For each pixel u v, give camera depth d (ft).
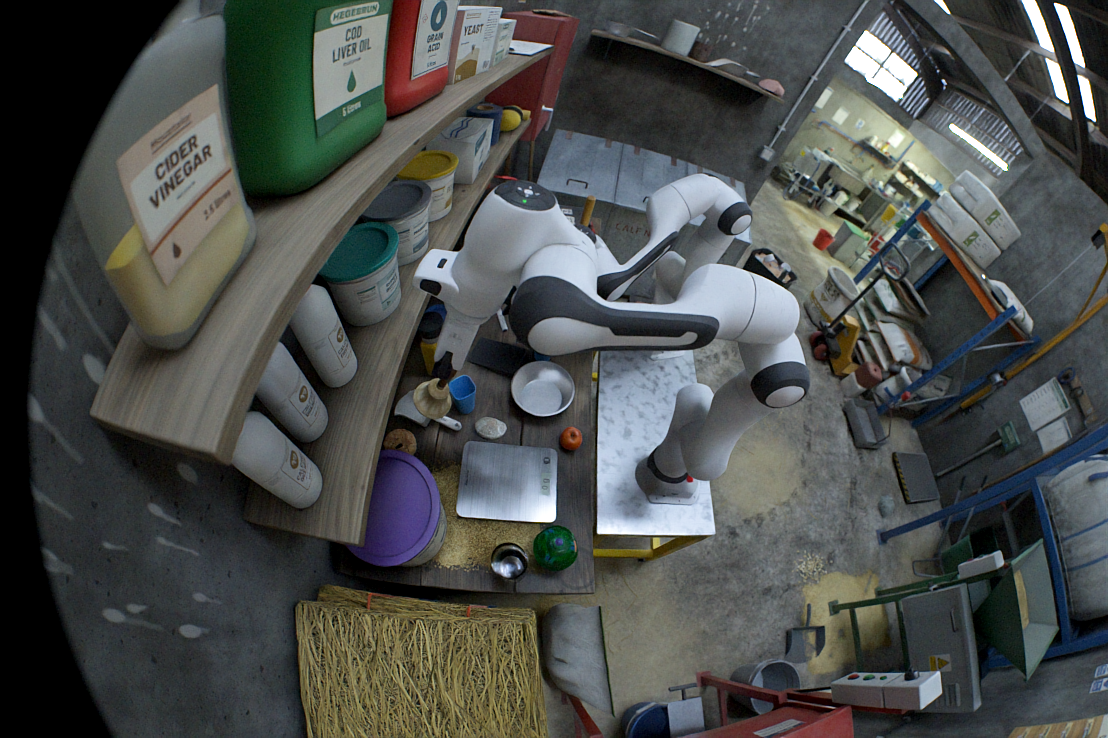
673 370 4.699
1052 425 6.399
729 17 4.192
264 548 1.000
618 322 1.289
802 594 6.460
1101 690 1.575
